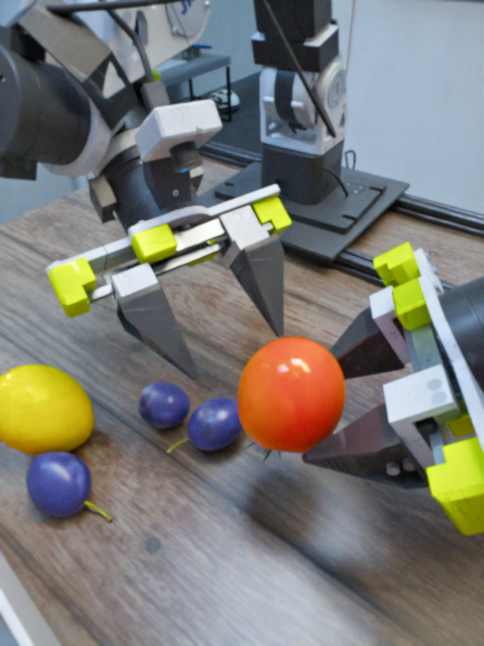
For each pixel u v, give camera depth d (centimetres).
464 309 20.7
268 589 27.0
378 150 122.6
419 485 21.4
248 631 25.5
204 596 26.8
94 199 29.7
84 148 27.0
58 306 47.0
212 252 30.9
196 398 37.7
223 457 33.6
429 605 26.2
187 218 28.7
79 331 44.1
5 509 31.1
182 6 26.9
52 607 26.6
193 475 32.6
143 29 25.9
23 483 32.5
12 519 30.6
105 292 28.1
